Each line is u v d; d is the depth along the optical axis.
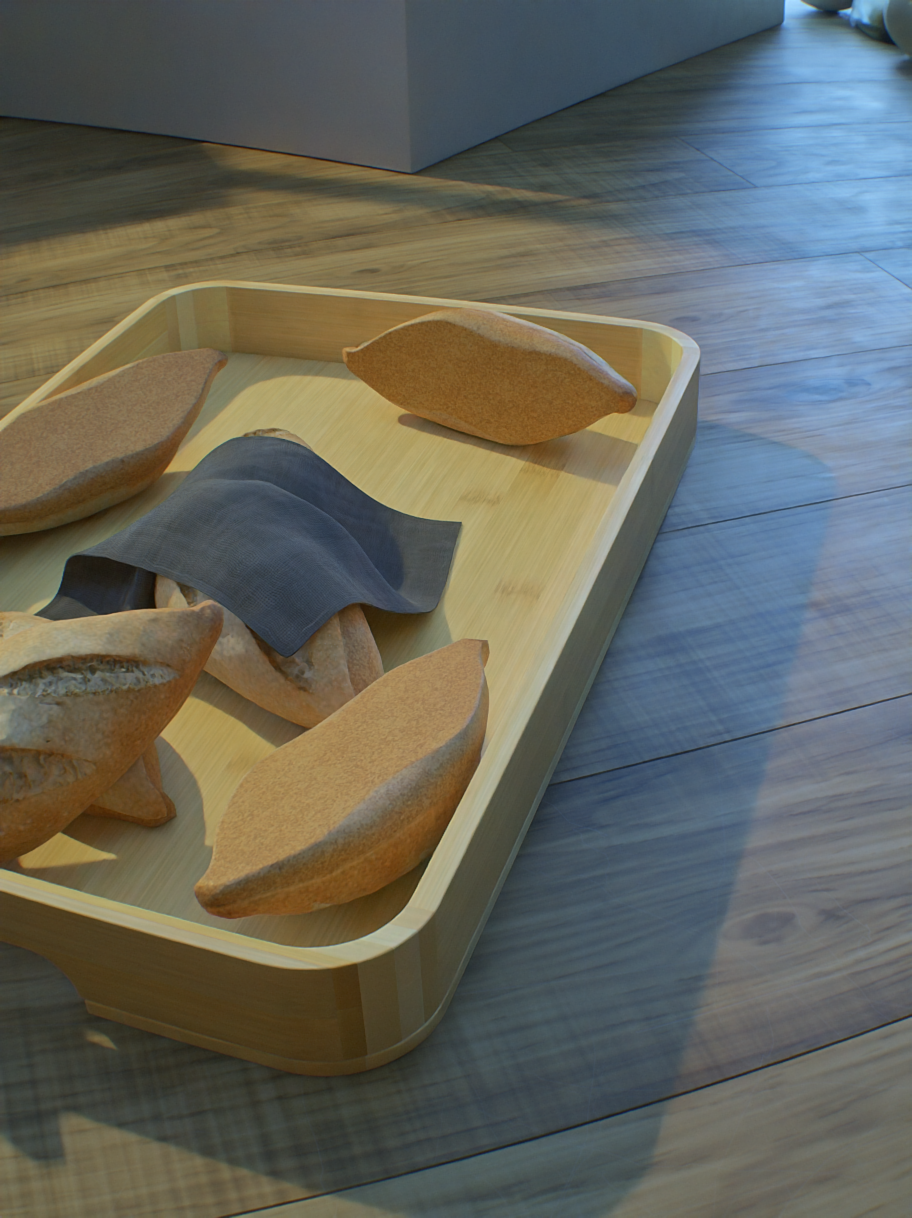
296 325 0.868
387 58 1.143
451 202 1.129
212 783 0.567
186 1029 0.465
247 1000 0.445
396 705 0.538
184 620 0.544
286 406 0.828
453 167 1.205
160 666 0.529
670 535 0.719
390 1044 0.458
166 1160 0.430
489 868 0.505
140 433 0.727
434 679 0.552
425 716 0.528
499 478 0.754
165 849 0.537
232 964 0.438
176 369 0.755
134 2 1.262
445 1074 0.459
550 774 0.573
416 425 0.804
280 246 1.061
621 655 0.640
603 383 0.728
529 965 0.497
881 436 0.800
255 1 1.187
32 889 0.459
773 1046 0.463
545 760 0.561
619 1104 0.446
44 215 1.155
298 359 0.879
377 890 0.518
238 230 1.094
